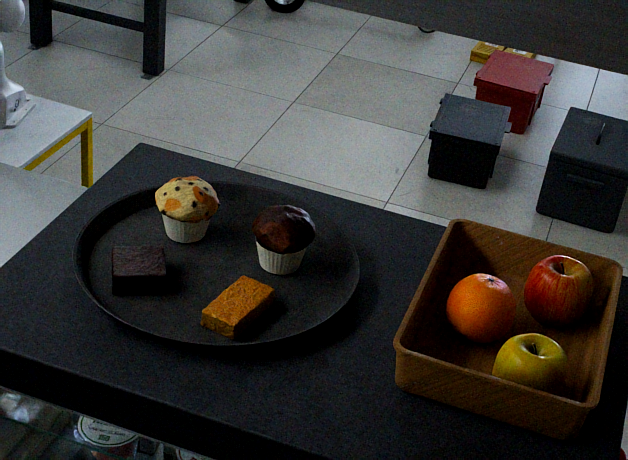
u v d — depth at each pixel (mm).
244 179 1407
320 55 5514
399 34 5873
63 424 1675
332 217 1352
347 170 4527
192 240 1257
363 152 4678
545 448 1038
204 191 1236
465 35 1321
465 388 1049
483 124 4512
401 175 4542
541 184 4611
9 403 1505
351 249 1257
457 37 5930
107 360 1076
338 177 4468
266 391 1063
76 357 1074
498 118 4578
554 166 4263
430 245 1322
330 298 1199
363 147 4717
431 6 1317
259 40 5590
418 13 1328
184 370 1076
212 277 1208
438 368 1046
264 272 1228
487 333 1128
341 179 4457
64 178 4221
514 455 1025
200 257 1239
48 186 1525
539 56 5829
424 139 4849
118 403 1055
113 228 1269
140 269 1160
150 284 1161
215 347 1088
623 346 1191
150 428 1058
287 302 1184
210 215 1239
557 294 1169
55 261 1208
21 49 5179
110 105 4789
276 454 1016
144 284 1159
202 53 5373
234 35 5609
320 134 4776
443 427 1047
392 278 1253
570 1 1248
